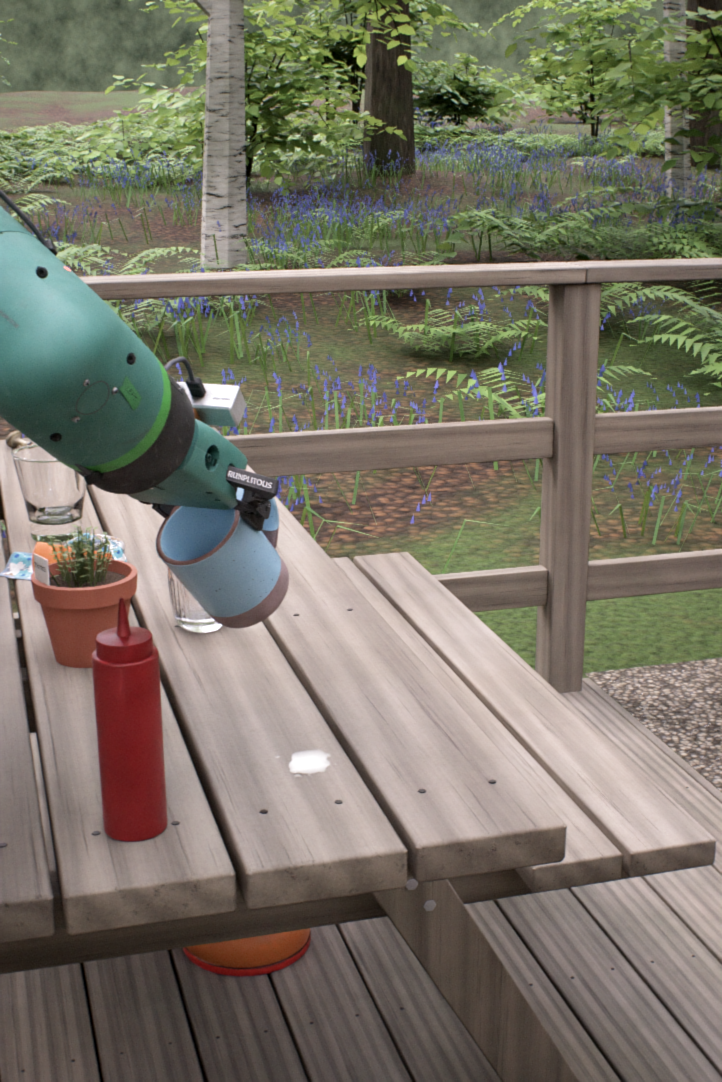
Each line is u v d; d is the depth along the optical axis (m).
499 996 1.891
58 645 1.551
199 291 2.865
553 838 1.209
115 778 1.161
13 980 2.251
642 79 11.140
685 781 2.931
